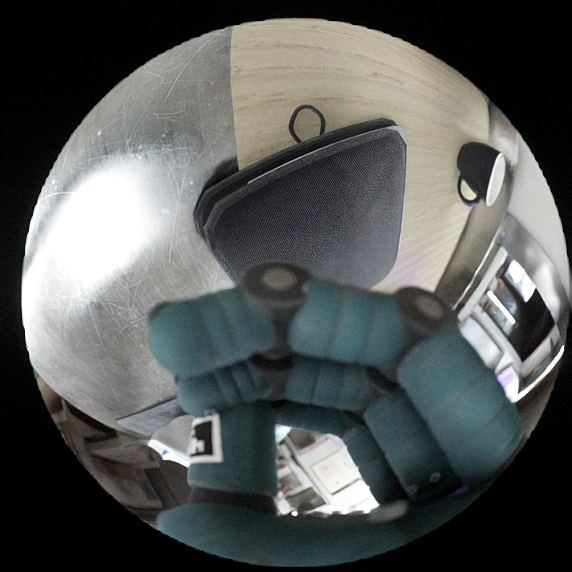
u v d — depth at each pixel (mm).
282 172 111
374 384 57
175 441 242
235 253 129
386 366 50
